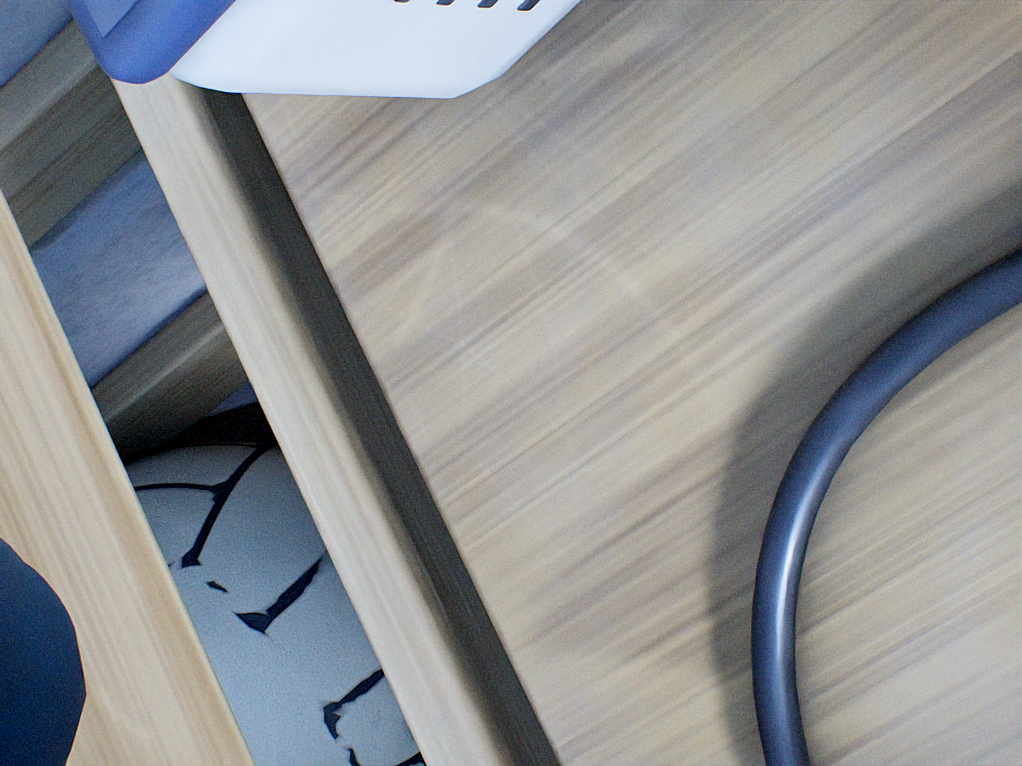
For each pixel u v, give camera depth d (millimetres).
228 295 633
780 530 507
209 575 1171
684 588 530
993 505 489
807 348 510
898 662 503
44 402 559
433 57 507
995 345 487
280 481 1210
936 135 492
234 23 470
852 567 508
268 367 627
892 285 499
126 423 1234
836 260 506
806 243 509
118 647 539
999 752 492
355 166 574
